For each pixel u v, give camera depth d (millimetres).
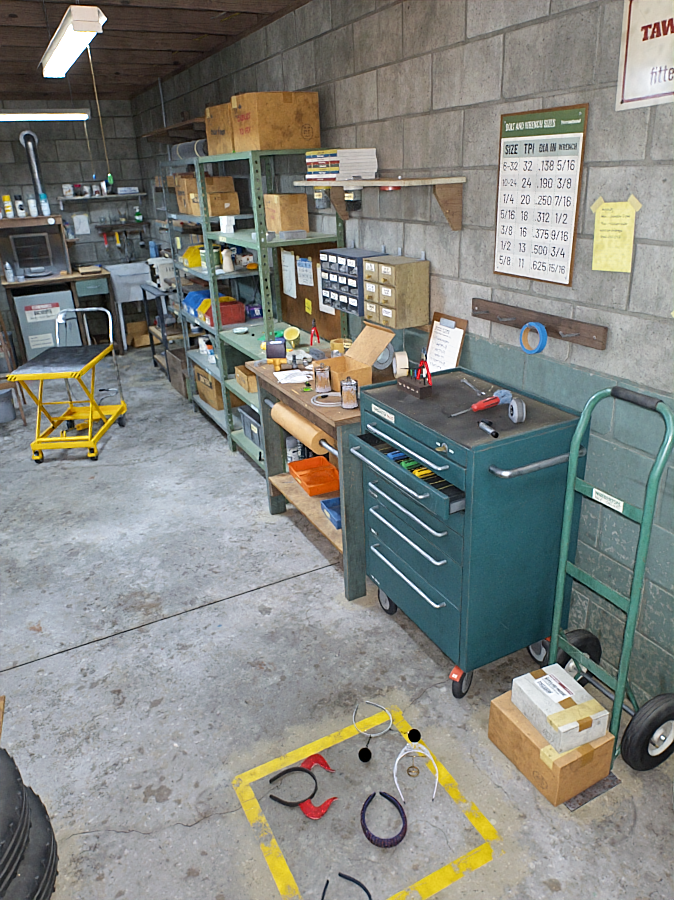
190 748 2167
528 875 1734
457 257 2578
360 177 2780
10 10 3507
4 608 2925
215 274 4021
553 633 2088
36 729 2271
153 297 7111
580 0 1841
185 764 2109
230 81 4276
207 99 4740
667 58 1651
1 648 2674
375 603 2840
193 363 5477
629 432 2015
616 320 1968
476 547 2016
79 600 2956
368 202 3080
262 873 1770
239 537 3404
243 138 3208
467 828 1864
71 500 3882
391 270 2703
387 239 3002
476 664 2207
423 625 2385
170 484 4023
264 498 3796
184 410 5274
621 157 1833
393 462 2189
